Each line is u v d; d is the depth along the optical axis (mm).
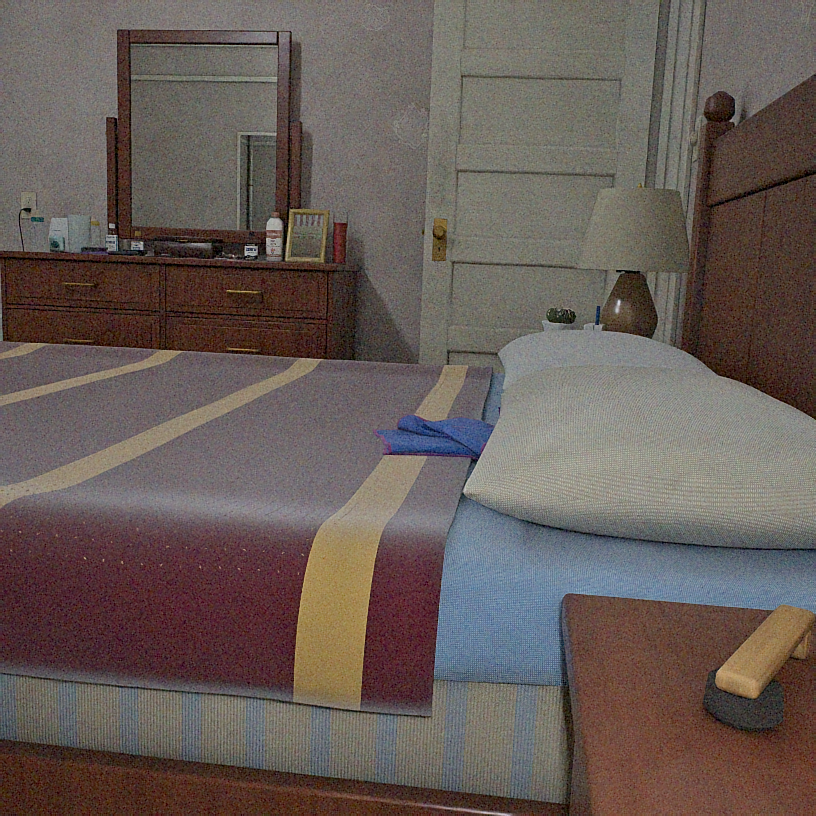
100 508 772
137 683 707
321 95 3596
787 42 1593
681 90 3304
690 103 2426
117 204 3713
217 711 741
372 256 3672
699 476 725
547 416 813
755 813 371
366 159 3613
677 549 788
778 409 837
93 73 3703
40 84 3740
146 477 944
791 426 786
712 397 865
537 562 718
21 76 3745
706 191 1891
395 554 705
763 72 1746
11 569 720
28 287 3367
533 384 1029
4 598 714
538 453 754
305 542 719
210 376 1772
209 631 691
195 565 709
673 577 701
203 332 3305
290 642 681
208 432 1203
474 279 3465
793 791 388
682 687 483
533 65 3306
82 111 3735
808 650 526
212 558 712
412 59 3527
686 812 370
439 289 3472
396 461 1067
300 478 968
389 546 713
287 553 710
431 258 3456
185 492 886
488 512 885
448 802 700
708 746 423
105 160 3755
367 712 723
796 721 451
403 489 931
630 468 735
